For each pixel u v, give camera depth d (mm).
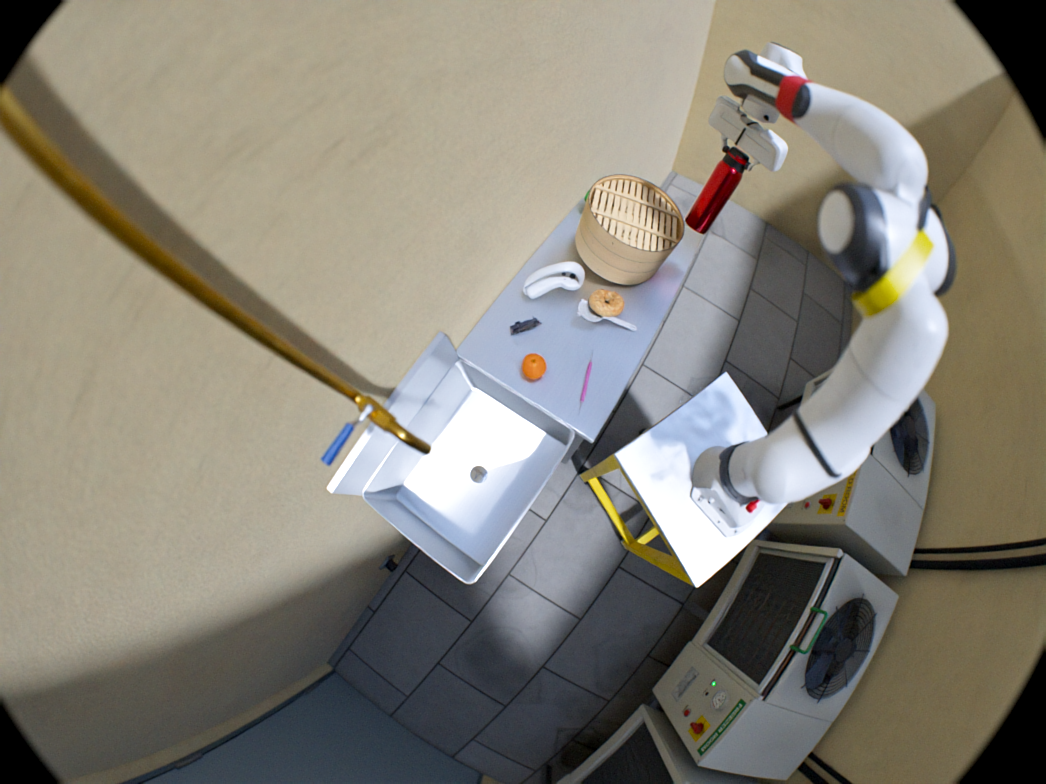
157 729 236
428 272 569
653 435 740
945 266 133
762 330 1612
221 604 441
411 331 627
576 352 796
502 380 792
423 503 914
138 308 181
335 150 283
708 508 664
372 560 1115
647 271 770
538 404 767
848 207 185
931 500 528
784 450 345
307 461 540
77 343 128
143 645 246
